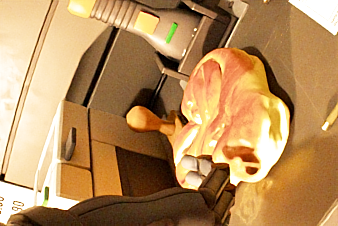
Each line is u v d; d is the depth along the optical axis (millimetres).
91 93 590
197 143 343
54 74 549
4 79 531
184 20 430
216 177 231
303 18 319
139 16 417
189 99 368
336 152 246
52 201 341
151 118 442
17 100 552
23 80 540
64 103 486
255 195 314
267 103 296
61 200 339
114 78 575
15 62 524
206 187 216
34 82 546
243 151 291
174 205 193
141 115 434
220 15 421
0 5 478
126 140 479
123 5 410
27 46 518
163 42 437
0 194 617
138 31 430
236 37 422
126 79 581
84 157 407
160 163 469
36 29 509
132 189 398
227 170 242
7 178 612
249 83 316
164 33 432
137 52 564
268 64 352
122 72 574
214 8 479
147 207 187
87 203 179
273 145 285
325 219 238
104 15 411
